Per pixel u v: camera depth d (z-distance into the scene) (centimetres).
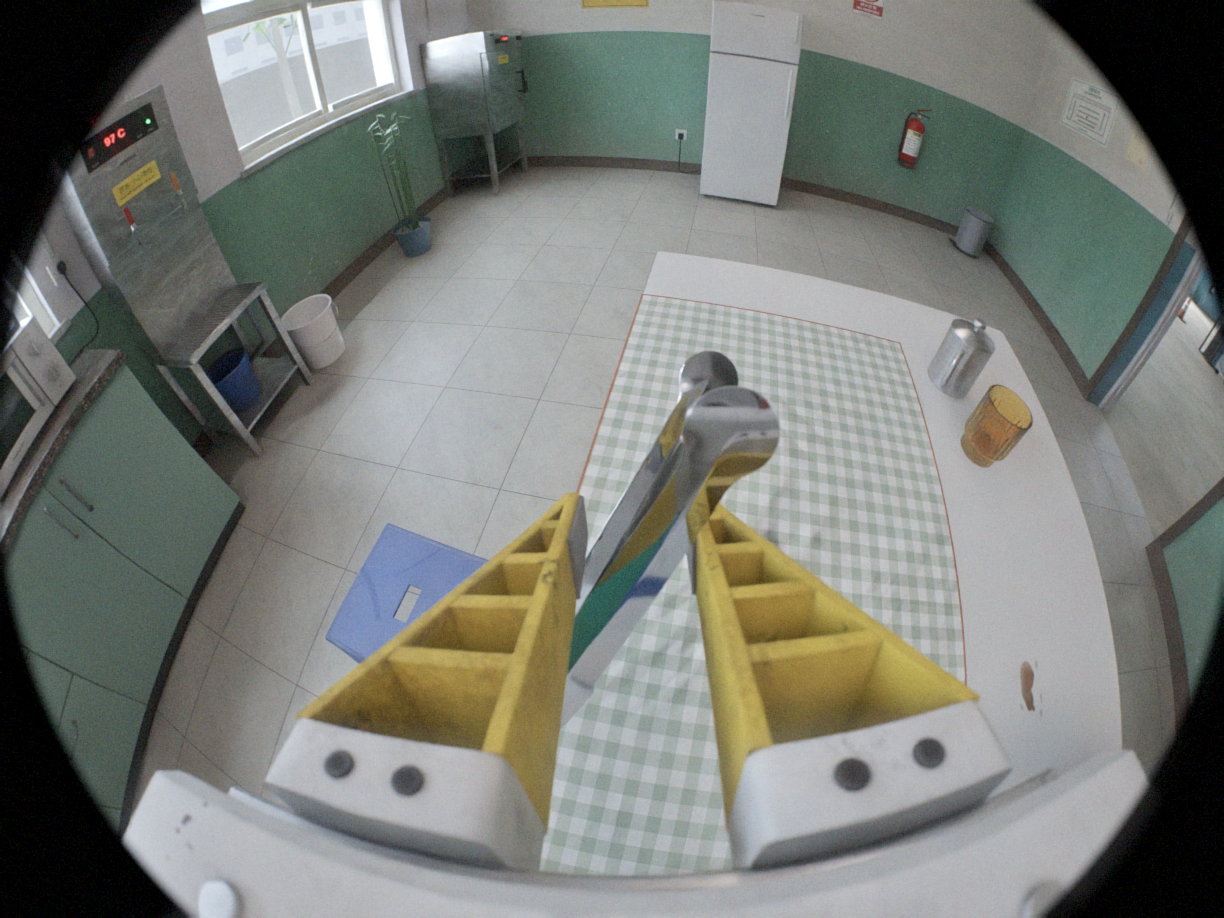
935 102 209.7
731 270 81.4
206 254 115.2
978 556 44.9
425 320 198.8
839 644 6.0
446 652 6.5
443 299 209.1
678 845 29.8
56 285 61.0
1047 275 202.2
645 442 55.9
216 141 108.6
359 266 232.9
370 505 138.0
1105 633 35.5
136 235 76.1
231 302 125.1
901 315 74.8
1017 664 36.1
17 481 43.9
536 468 146.5
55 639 48.7
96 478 68.0
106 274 76.0
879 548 46.5
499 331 190.6
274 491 141.1
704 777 33.6
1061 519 47.0
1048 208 187.5
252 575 120.5
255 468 147.7
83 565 62.6
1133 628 94.0
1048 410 165.1
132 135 59.5
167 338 108.1
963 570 44.0
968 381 58.2
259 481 143.9
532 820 5.2
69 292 67.8
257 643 106.8
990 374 65.7
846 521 48.7
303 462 149.2
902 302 77.8
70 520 58.8
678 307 73.2
